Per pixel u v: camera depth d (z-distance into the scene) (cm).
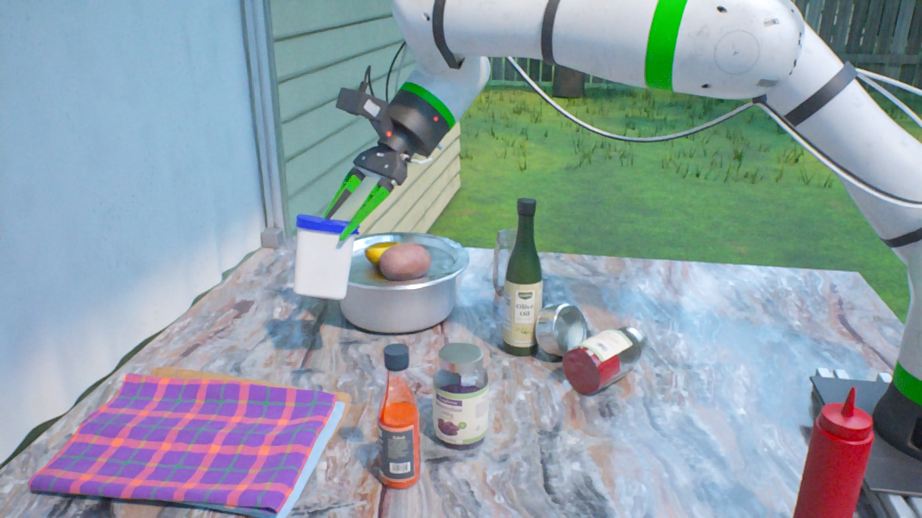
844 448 72.0
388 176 107.9
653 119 675.0
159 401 102.8
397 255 121.1
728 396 108.7
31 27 94.5
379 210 307.4
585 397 108.4
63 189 102.3
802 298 140.6
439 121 110.4
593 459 94.8
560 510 86.0
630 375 114.3
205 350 121.8
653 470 92.7
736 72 83.3
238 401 100.9
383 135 110.1
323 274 109.9
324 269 109.7
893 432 89.8
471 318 132.8
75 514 85.4
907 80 792.0
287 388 101.3
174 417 98.9
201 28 136.6
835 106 97.0
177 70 128.8
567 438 99.0
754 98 88.7
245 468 89.4
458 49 100.9
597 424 102.1
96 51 107.5
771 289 144.5
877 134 96.5
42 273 99.2
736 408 105.7
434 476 91.7
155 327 127.4
